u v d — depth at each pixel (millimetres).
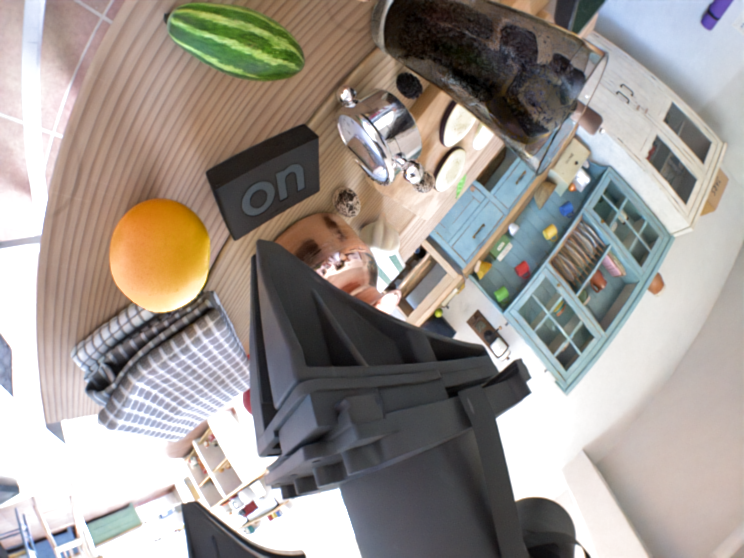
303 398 61
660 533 549
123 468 1912
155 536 2823
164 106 109
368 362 103
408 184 341
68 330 127
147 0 65
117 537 2166
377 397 68
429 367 92
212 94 127
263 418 83
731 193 1032
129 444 1744
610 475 1230
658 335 1386
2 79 204
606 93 1304
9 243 333
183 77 106
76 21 286
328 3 128
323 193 270
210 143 149
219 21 81
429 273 2286
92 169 95
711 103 905
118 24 62
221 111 139
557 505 98
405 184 336
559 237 1806
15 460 119
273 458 2893
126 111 93
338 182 274
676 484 667
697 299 1216
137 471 2229
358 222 360
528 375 96
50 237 90
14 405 134
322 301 110
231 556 132
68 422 986
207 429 2973
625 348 1524
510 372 98
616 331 1368
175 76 103
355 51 171
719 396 708
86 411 179
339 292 122
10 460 112
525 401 1847
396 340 119
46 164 430
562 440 1653
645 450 1079
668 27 869
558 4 256
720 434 570
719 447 533
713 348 943
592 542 788
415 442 57
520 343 1928
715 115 924
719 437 566
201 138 141
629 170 1320
